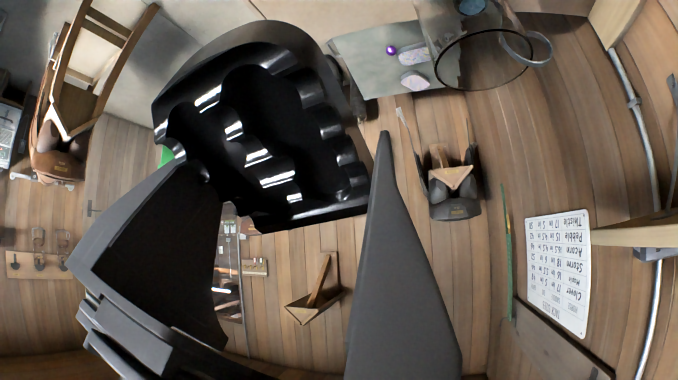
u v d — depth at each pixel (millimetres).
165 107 63
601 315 341
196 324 100
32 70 900
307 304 1648
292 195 96
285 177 86
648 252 136
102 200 1861
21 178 1106
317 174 95
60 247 1459
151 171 2479
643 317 188
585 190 460
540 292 727
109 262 57
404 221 59
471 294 1572
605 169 364
